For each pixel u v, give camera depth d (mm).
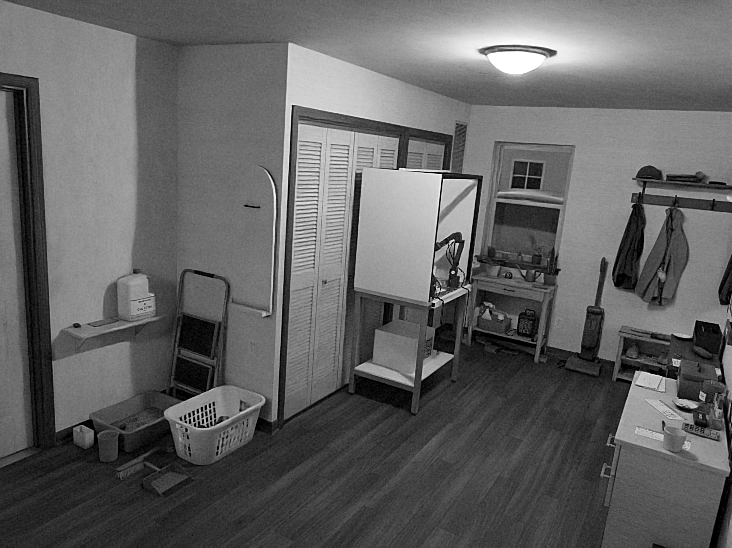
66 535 2587
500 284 5450
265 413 3659
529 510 3057
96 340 3437
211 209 3631
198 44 3437
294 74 3223
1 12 2670
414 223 3824
